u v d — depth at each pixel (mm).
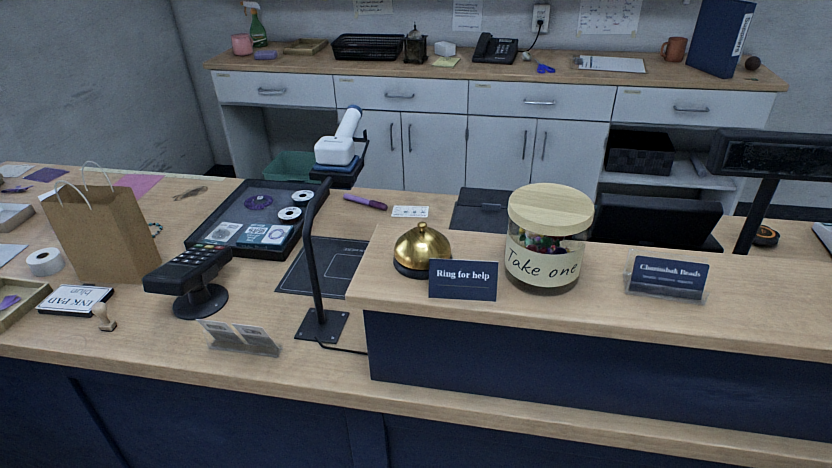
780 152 726
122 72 2459
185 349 880
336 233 1171
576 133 2291
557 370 727
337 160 885
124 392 1000
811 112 2477
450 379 781
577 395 749
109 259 997
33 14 1986
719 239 1124
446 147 2447
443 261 654
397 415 859
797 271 701
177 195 1332
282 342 890
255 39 2627
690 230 933
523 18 2473
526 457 880
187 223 1217
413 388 803
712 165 756
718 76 2108
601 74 2171
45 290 997
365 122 2450
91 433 1097
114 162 2459
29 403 1097
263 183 1340
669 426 739
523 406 771
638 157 2416
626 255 738
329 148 876
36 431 1167
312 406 890
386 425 882
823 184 2665
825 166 723
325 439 964
